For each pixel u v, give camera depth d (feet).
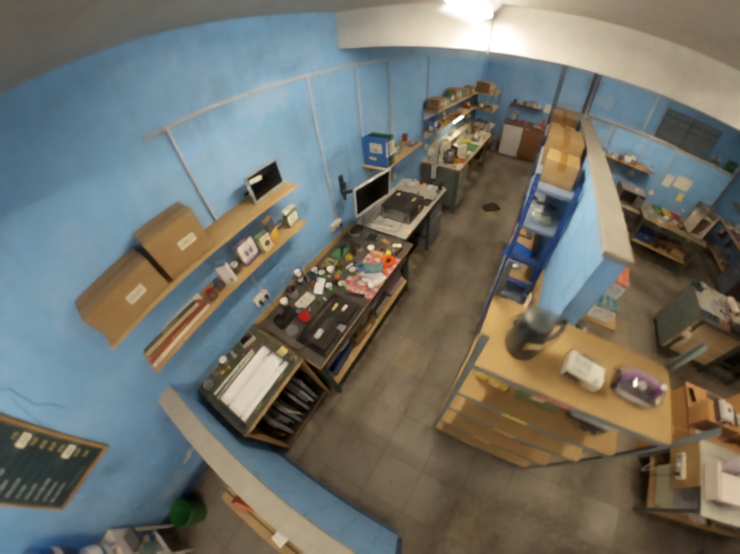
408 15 4.146
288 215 5.901
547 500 6.042
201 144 3.745
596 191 3.371
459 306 10.448
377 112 8.002
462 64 12.362
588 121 6.387
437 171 12.934
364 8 4.307
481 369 3.202
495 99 18.387
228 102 3.761
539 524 5.659
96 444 3.195
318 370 8.068
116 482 3.666
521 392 3.838
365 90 6.970
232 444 4.643
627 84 12.565
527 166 19.045
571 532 5.390
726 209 12.518
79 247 2.516
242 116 4.195
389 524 5.901
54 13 0.572
